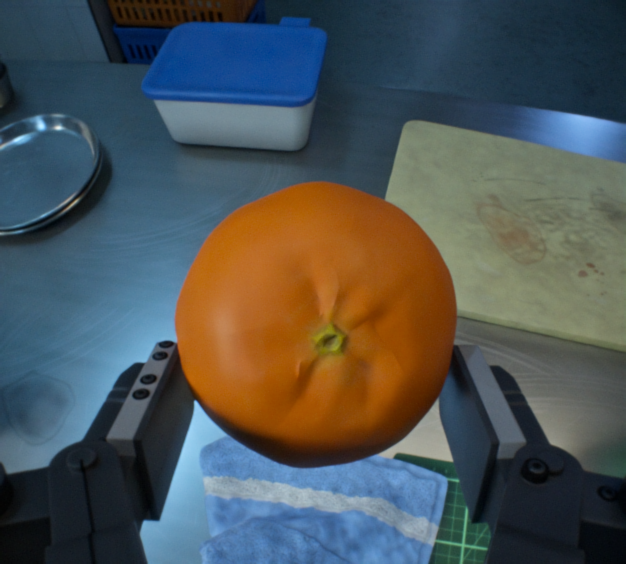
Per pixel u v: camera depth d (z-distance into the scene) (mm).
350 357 95
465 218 533
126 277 516
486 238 519
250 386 92
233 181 582
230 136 590
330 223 96
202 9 1731
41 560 80
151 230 547
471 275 496
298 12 2372
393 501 389
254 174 587
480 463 95
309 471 400
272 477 401
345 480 400
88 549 61
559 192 551
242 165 595
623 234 521
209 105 547
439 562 373
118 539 63
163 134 626
